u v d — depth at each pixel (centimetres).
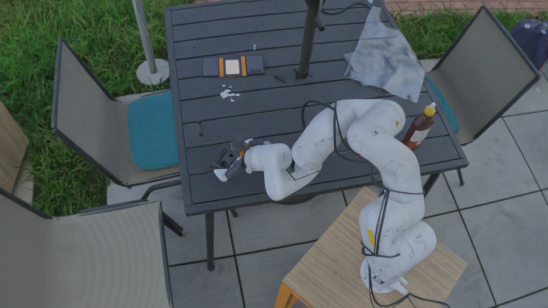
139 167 165.1
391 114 89.3
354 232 126.8
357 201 132.2
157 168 166.0
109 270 139.9
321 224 205.4
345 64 163.3
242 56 162.1
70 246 143.9
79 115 146.7
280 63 161.6
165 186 167.6
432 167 140.7
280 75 158.3
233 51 163.7
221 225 202.6
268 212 207.4
